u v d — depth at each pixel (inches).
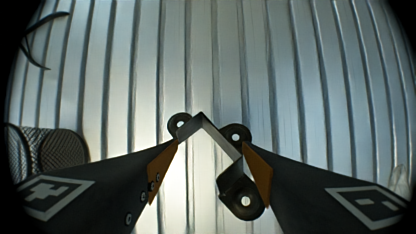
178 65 9.91
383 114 9.89
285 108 9.80
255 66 9.99
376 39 10.68
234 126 5.77
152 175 2.75
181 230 9.08
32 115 9.48
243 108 10.23
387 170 9.57
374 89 10.03
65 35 10.11
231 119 9.68
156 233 9.03
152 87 9.77
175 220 9.12
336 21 10.66
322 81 10.40
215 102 10.23
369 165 9.58
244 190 4.79
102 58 9.88
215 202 9.25
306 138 9.69
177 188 9.28
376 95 10.00
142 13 10.19
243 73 10.43
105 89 9.95
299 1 10.48
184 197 9.25
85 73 10.26
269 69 10.48
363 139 9.72
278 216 2.35
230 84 9.87
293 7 10.42
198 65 9.94
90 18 10.41
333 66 10.10
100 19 10.12
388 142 9.74
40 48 9.89
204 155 9.47
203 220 9.15
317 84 9.97
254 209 4.56
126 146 9.44
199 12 10.25
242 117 9.74
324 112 10.30
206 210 9.20
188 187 9.76
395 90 10.07
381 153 9.66
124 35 10.03
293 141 9.63
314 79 9.99
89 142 9.41
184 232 9.07
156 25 10.12
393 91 10.06
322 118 9.79
